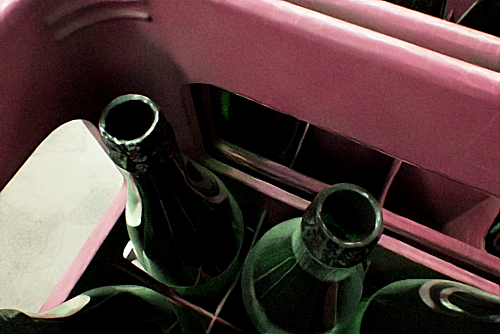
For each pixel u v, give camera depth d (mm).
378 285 421
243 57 162
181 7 153
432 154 159
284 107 180
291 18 135
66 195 1173
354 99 153
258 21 141
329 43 134
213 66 178
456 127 140
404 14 136
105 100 207
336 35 132
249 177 293
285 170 295
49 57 161
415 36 135
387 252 275
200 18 154
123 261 318
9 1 139
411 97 138
